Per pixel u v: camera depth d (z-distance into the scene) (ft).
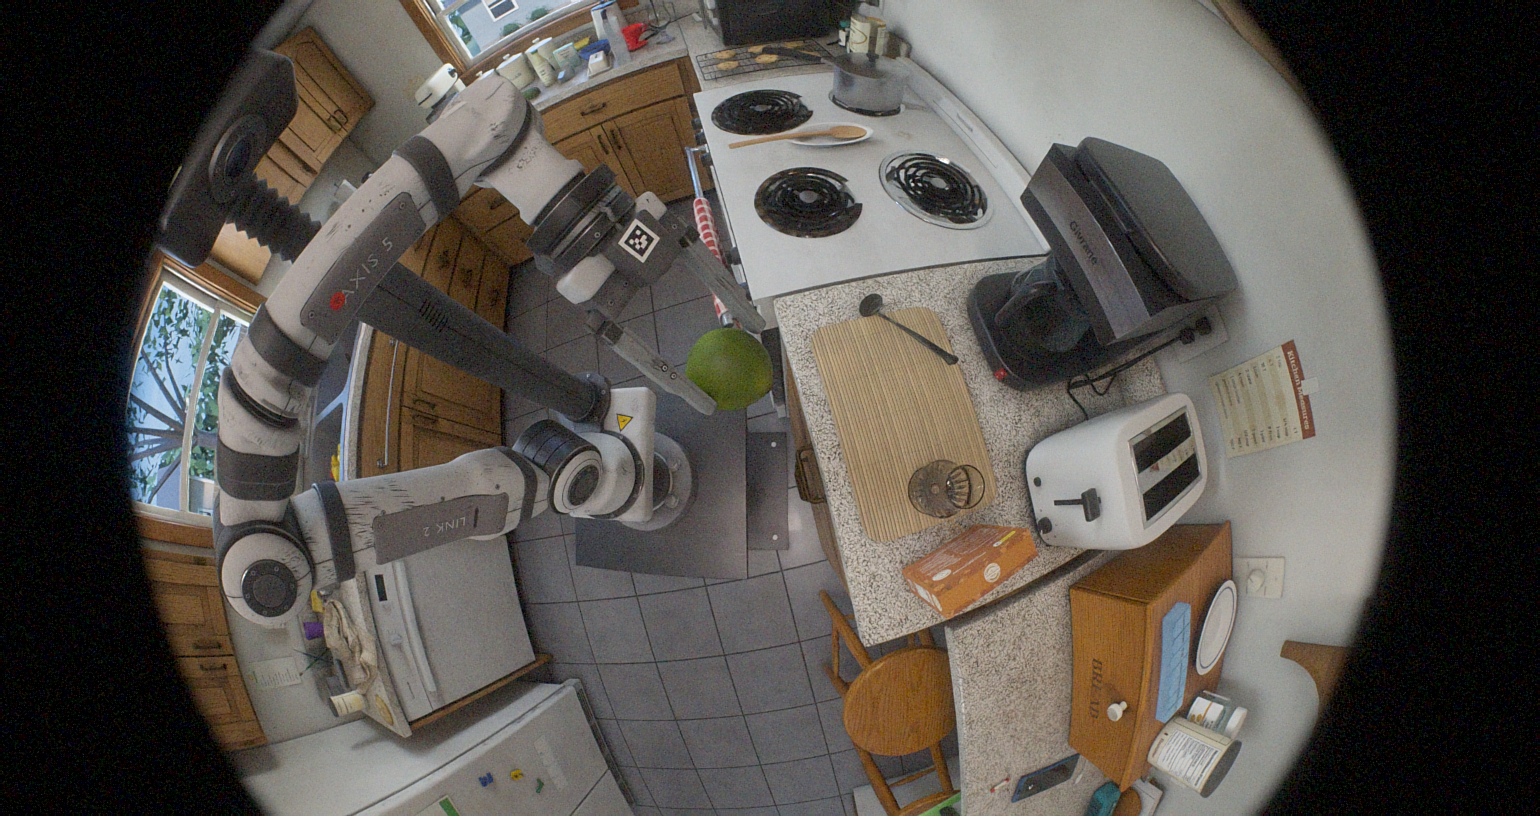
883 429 1.566
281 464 0.203
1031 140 1.494
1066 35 0.683
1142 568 0.997
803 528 4.381
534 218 0.515
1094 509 0.914
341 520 0.340
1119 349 1.157
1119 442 0.870
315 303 0.219
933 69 1.947
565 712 3.310
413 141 0.268
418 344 0.628
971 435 1.522
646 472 1.474
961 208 1.790
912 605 1.397
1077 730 0.981
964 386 1.574
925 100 2.123
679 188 5.120
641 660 4.131
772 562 4.319
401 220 0.314
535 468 0.945
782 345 2.411
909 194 1.835
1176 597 0.685
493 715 2.610
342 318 0.286
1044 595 1.320
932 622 1.368
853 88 1.902
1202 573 0.672
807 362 1.679
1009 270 1.707
